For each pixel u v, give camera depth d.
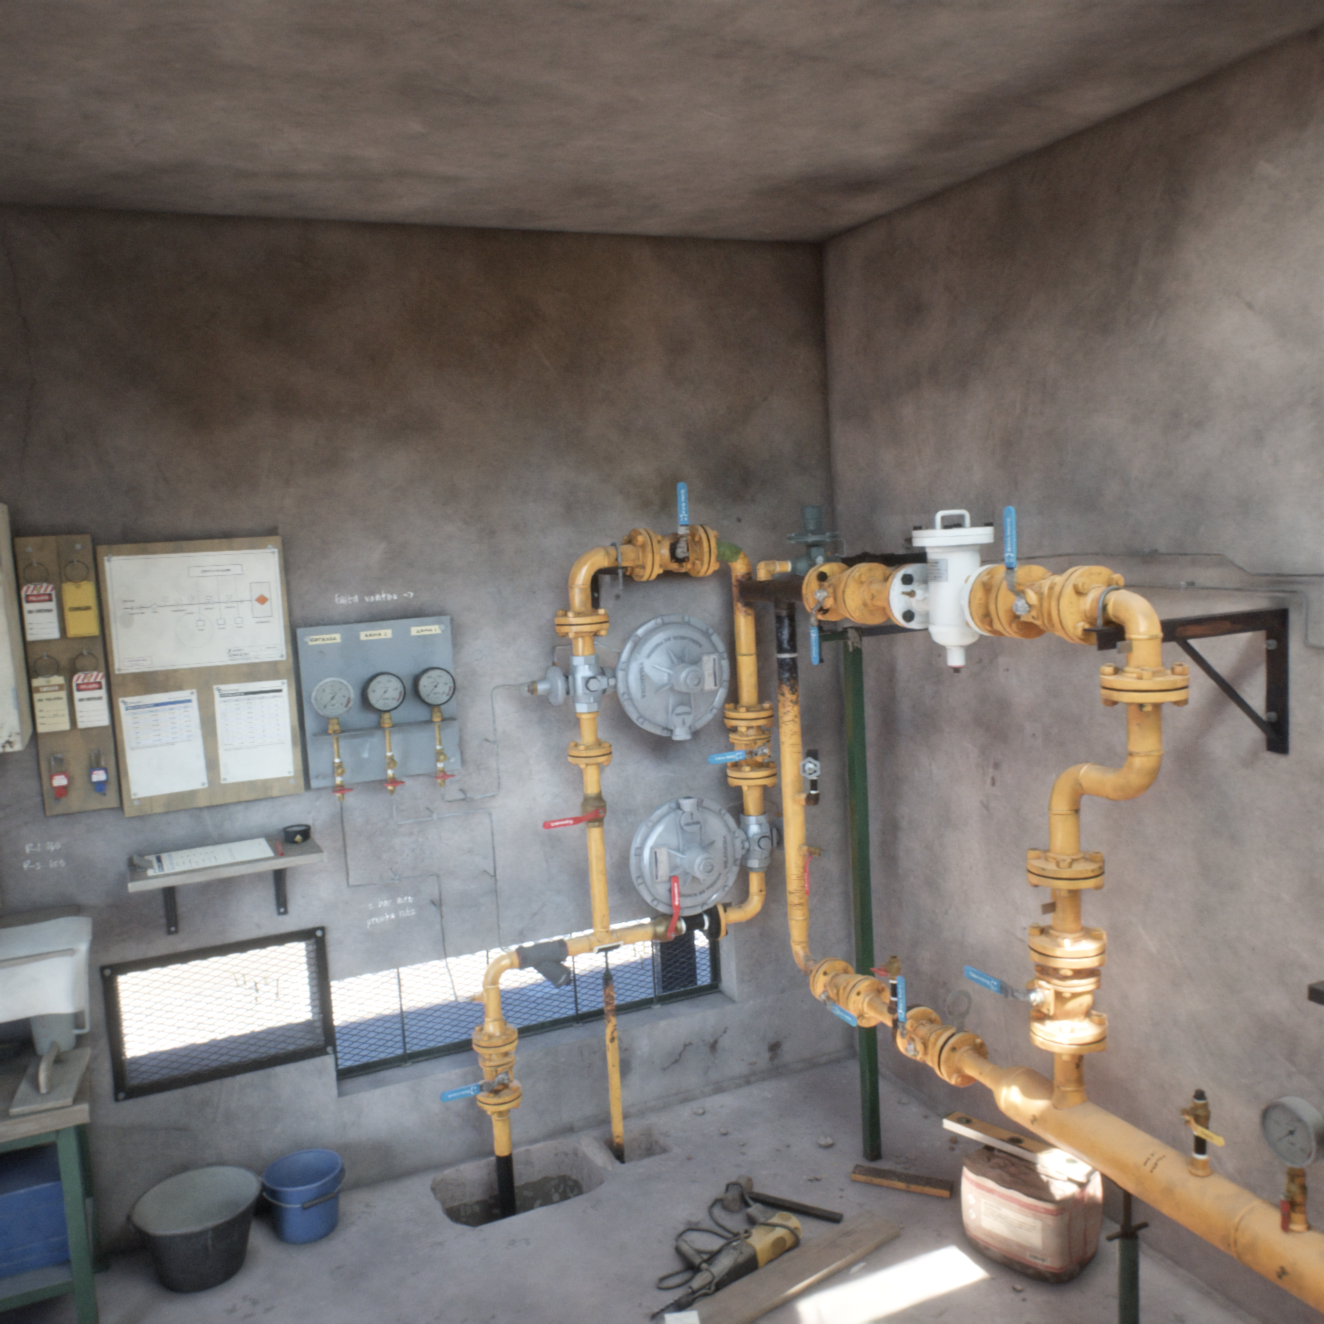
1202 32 2.265
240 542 3.196
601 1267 3.045
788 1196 3.315
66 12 1.913
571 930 3.694
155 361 3.094
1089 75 2.461
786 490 3.880
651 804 3.771
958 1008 3.596
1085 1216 2.902
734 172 3.009
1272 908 2.554
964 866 3.503
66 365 3.012
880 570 3.014
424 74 2.255
